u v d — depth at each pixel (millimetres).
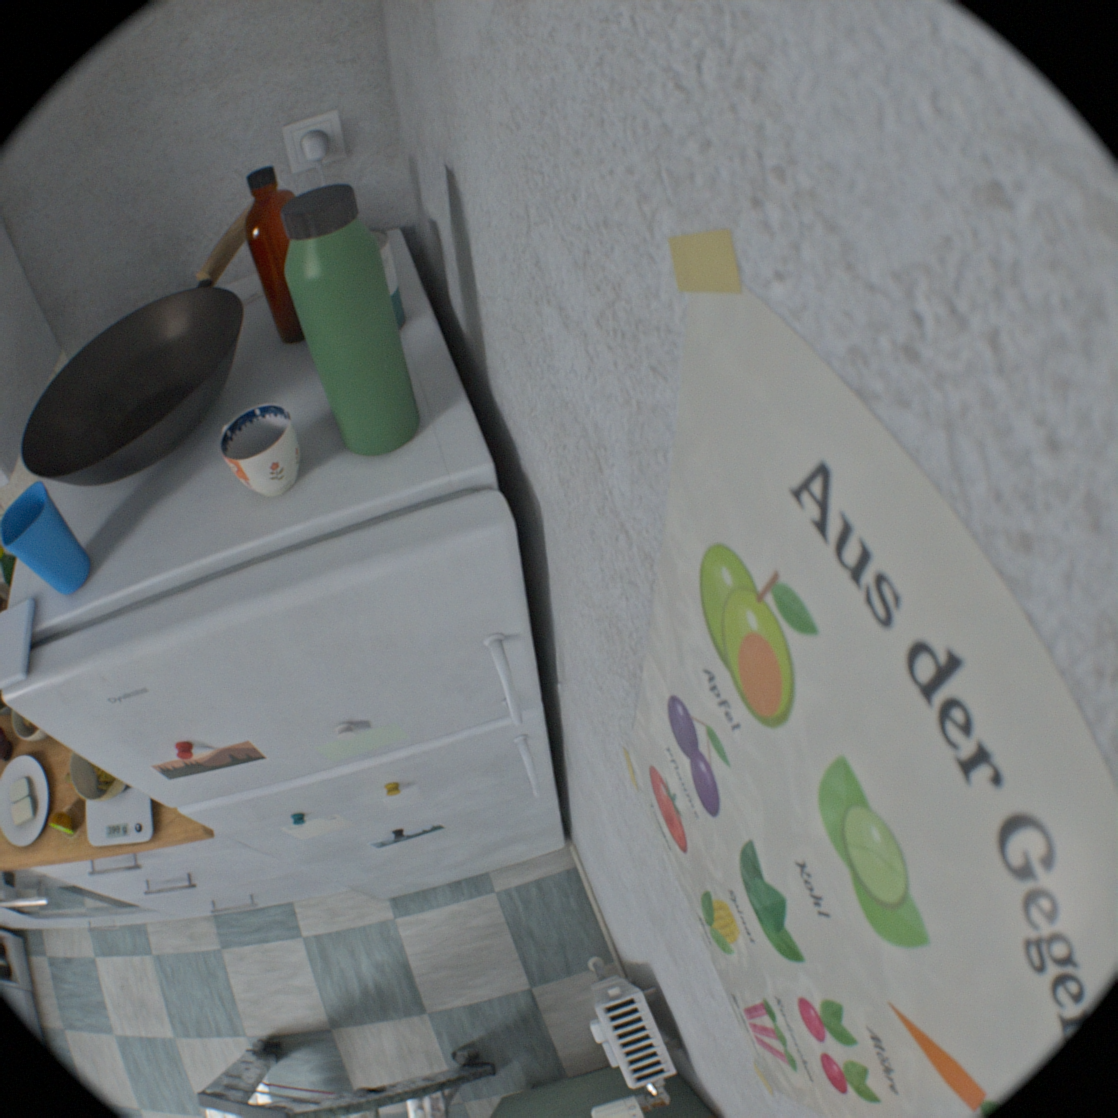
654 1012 1028
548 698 1007
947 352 87
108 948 1427
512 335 427
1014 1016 85
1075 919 71
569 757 977
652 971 814
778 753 206
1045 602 79
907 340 95
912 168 74
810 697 173
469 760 865
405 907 1602
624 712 450
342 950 1519
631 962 1148
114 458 457
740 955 317
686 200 149
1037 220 56
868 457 119
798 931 220
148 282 745
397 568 492
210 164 647
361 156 739
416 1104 1043
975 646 100
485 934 1556
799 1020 237
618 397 261
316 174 735
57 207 560
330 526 518
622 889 844
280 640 508
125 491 548
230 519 514
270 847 938
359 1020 1393
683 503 228
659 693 340
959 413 89
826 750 170
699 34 105
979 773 103
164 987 1381
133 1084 1125
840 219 98
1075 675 74
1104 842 66
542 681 1016
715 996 421
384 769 798
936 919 122
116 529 519
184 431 520
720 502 198
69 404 567
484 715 758
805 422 137
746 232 130
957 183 67
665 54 122
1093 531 66
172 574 487
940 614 109
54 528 425
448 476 527
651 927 668
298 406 593
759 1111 367
